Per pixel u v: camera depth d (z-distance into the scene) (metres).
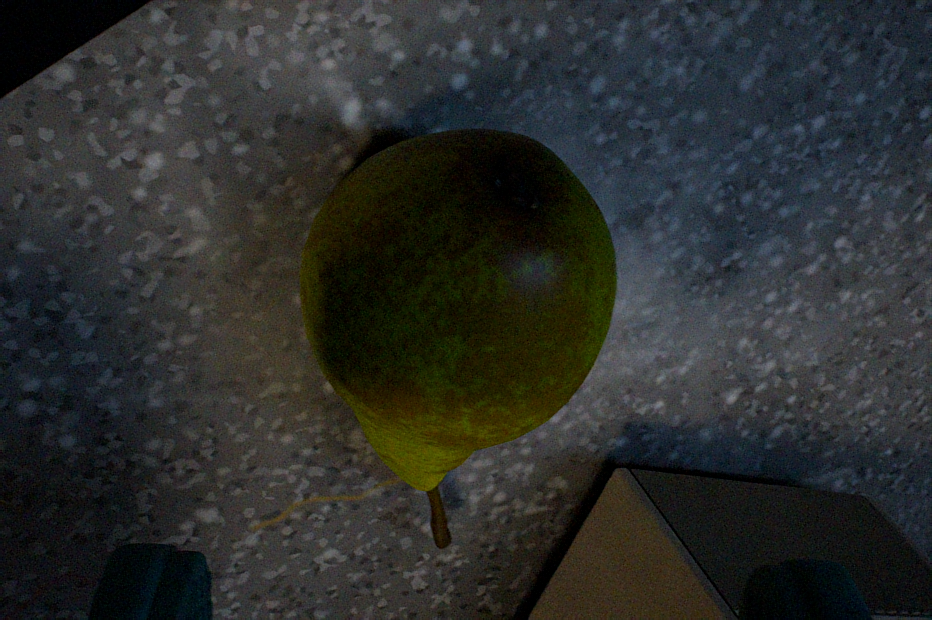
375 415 0.237
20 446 0.265
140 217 0.247
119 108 0.233
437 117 0.260
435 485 0.294
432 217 0.217
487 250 0.215
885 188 0.323
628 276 0.305
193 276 0.258
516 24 0.255
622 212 0.293
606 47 0.267
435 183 0.219
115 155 0.238
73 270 0.247
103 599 0.146
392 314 0.220
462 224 0.216
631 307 0.310
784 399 0.353
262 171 0.251
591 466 0.337
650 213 0.297
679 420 0.341
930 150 0.321
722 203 0.304
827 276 0.332
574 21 0.260
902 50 0.299
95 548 0.287
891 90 0.305
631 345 0.318
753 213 0.309
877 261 0.337
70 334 0.255
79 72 0.226
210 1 0.229
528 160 0.224
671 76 0.277
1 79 0.183
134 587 0.147
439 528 0.307
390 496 0.314
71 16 0.182
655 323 0.317
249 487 0.295
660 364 0.326
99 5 0.182
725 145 0.294
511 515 0.335
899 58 0.300
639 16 0.266
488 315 0.217
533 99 0.267
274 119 0.246
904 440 0.386
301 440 0.293
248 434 0.286
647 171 0.289
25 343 0.252
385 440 0.267
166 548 0.156
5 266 0.241
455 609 0.347
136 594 0.146
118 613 0.143
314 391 0.287
